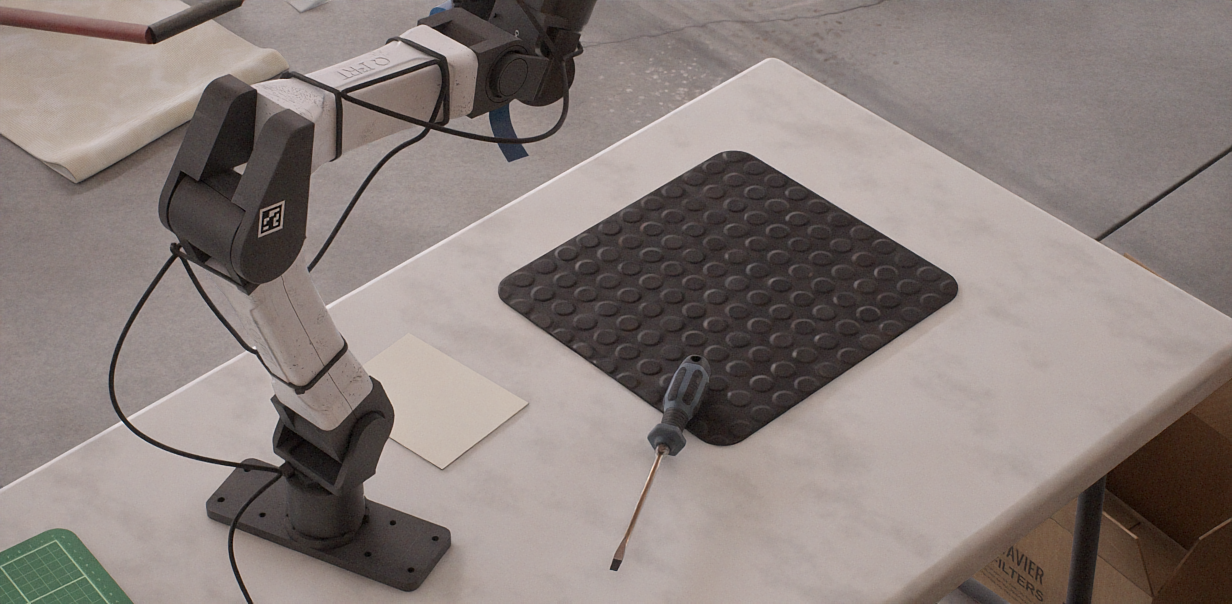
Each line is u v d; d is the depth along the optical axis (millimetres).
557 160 3782
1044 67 3975
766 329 2361
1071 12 4092
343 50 3991
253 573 2125
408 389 2296
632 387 2299
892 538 2163
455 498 2194
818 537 2163
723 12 4082
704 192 2516
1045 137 3838
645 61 3977
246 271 1863
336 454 2070
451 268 2428
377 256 3609
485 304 2389
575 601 2105
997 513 2187
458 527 2168
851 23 4062
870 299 2395
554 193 2518
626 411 2280
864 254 2446
